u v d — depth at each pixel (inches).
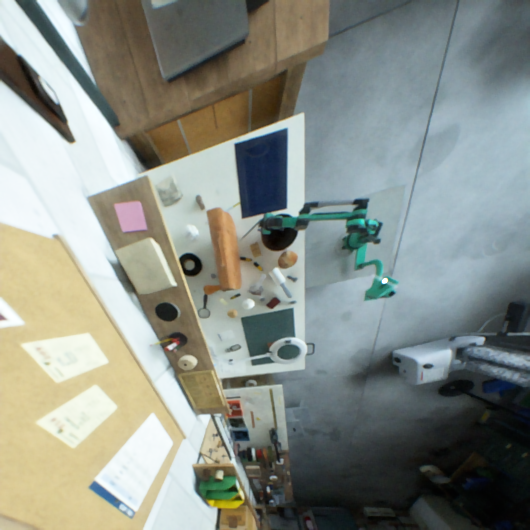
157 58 24.84
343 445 121.05
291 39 23.09
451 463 121.04
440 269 60.27
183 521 28.57
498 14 35.63
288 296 42.56
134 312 25.79
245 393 60.01
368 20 37.36
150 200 20.29
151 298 26.78
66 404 14.14
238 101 31.47
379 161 48.00
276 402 61.04
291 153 30.47
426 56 38.87
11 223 13.28
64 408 13.95
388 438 112.49
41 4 19.50
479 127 43.42
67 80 21.19
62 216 17.40
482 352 61.69
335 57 39.96
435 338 73.72
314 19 22.19
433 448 113.87
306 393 97.58
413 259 59.42
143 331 27.11
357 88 41.95
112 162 27.13
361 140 46.27
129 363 22.03
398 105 42.74
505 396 86.53
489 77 39.57
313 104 43.81
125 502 17.85
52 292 14.65
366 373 86.59
